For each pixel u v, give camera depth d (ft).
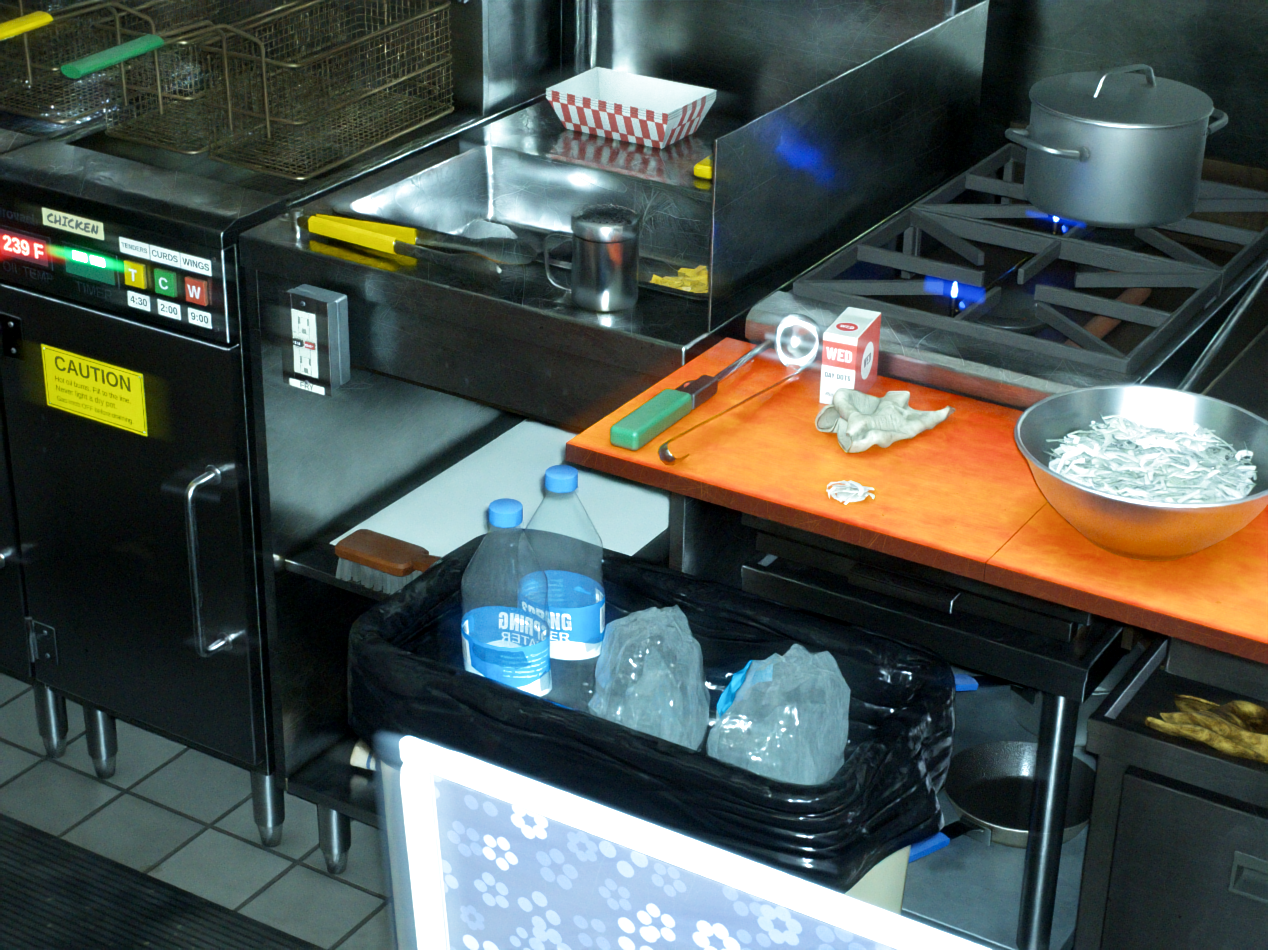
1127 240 8.665
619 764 6.494
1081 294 7.870
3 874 9.977
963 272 8.075
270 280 8.668
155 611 9.709
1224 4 9.077
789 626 7.103
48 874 9.982
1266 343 7.844
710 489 6.842
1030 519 6.668
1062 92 8.533
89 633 10.003
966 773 9.325
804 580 8.179
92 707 10.308
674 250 9.269
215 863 10.101
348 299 8.493
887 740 6.477
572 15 10.732
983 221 8.517
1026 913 8.323
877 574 7.888
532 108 10.104
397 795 7.160
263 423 8.980
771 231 8.060
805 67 9.768
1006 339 7.560
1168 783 7.353
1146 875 7.505
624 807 6.563
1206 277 8.066
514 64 10.099
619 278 7.943
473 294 8.128
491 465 10.107
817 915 2.880
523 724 6.623
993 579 6.430
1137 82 8.632
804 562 8.090
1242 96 9.178
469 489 9.891
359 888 9.958
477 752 6.736
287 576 9.358
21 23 8.740
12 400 9.684
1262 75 9.103
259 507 9.302
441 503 9.767
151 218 8.834
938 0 9.327
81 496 9.682
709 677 7.288
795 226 8.219
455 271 8.313
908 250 8.673
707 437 7.126
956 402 7.401
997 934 8.486
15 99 10.072
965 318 7.689
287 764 9.699
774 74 9.861
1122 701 7.505
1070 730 7.954
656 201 9.249
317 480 9.371
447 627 7.351
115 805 10.484
